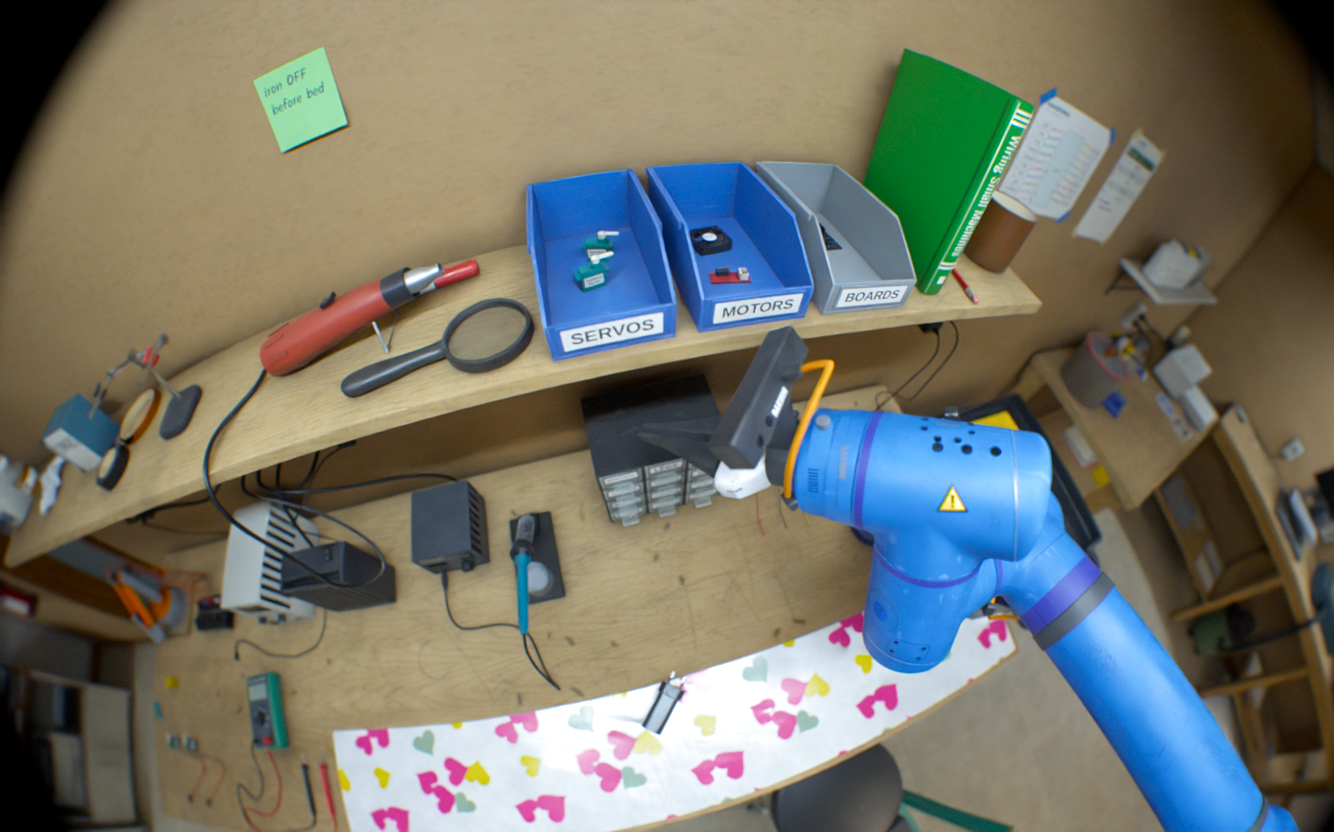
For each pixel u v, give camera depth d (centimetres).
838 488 30.1
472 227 37.5
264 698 44.4
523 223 39.5
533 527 66.8
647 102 32.1
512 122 29.8
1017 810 104.4
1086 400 96.9
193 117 13.3
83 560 75.3
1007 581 32.1
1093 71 29.8
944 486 25.2
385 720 50.8
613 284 37.4
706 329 34.9
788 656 62.8
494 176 33.7
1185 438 98.0
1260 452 102.8
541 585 64.9
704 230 42.1
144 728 72.8
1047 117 37.9
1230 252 88.8
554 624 63.3
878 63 31.6
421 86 23.4
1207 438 119.8
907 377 97.1
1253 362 105.7
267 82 15.7
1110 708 21.5
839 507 30.7
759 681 60.6
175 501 46.0
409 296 30.3
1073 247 66.7
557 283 37.2
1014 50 29.1
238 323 31.6
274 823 34.4
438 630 60.4
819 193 45.1
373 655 56.1
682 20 25.6
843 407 89.7
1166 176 48.5
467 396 31.0
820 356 78.6
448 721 52.8
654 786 51.1
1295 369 79.0
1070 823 96.0
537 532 68.1
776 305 34.4
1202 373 103.0
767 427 29.7
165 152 13.4
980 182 28.7
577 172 36.6
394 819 41.9
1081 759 111.7
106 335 19.6
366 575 54.5
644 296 36.6
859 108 36.6
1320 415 66.3
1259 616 102.2
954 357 95.6
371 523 68.6
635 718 56.6
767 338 33.5
